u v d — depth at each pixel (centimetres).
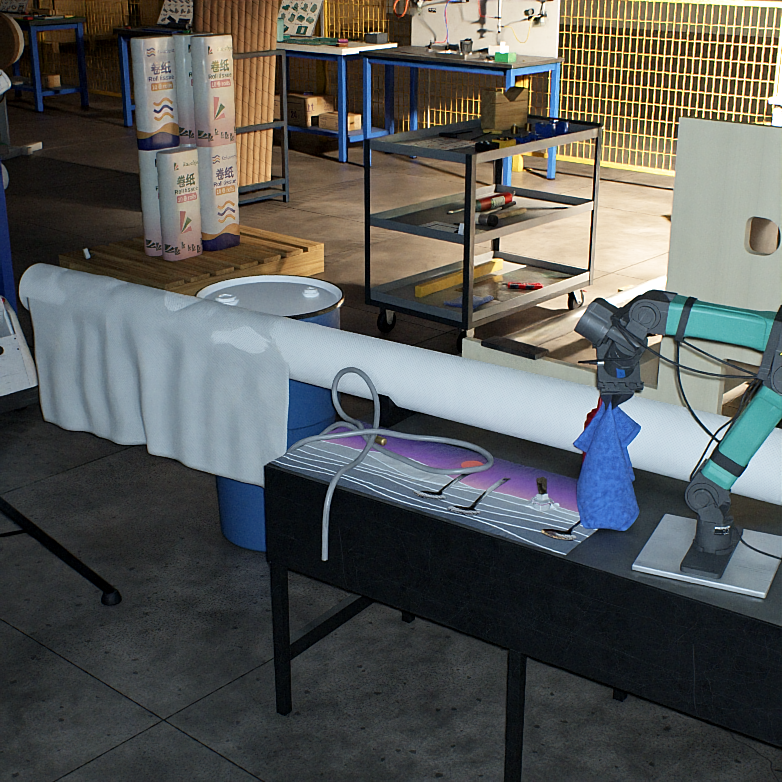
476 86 1325.9
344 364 282.6
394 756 266.7
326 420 344.8
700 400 289.2
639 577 216.0
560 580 224.2
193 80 586.7
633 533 231.5
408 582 245.9
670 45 1752.1
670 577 215.6
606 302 216.8
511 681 238.4
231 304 335.5
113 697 286.9
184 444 319.7
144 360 318.3
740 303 276.0
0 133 1036.6
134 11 2385.1
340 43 892.7
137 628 314.8
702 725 277.0
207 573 341.2
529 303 528.7
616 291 598.7
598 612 221.4
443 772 261.8
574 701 285.5
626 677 221.9
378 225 517.3
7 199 793.8
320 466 259.5
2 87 448.9
